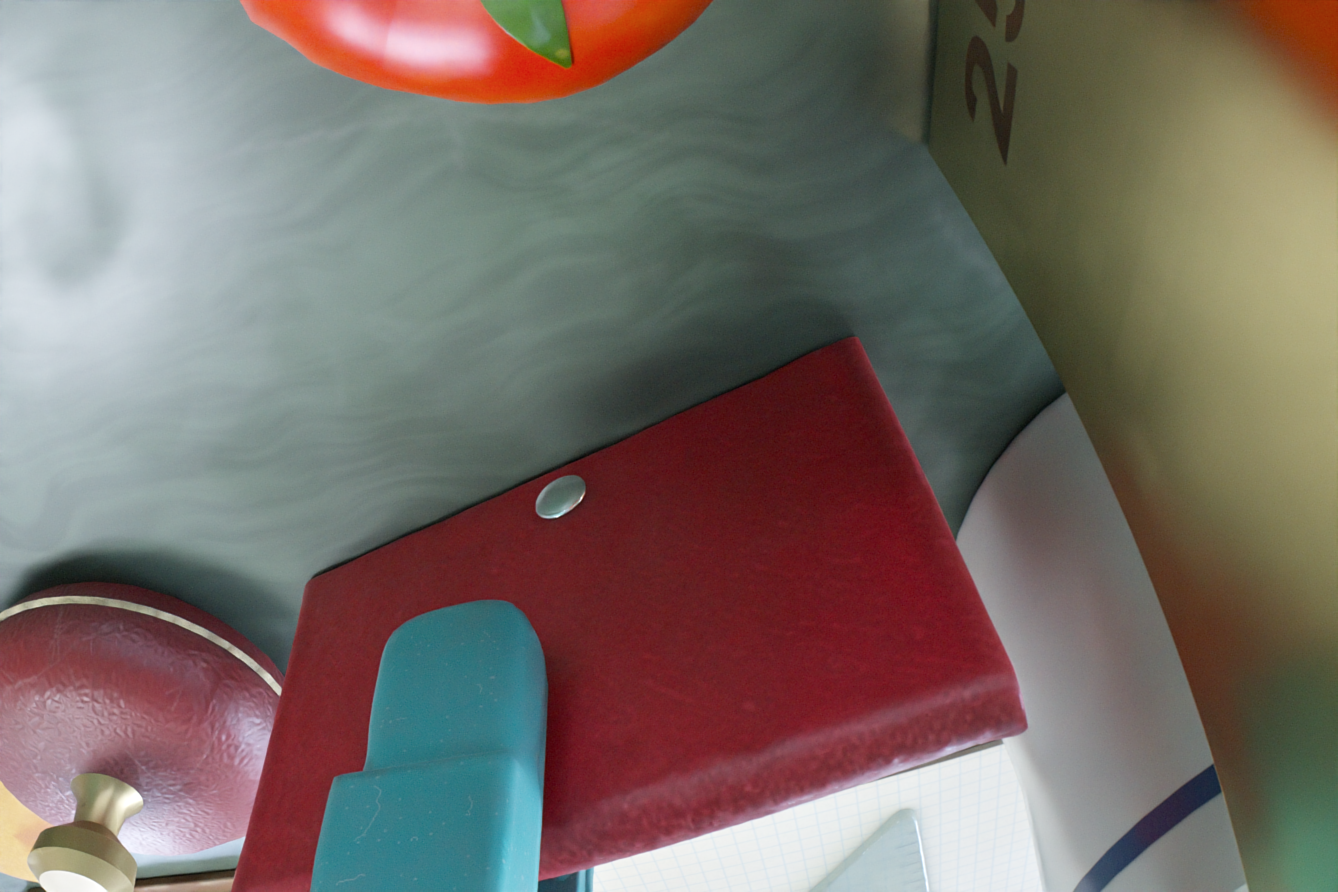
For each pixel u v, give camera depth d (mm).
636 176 127
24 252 151
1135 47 52
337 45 87
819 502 117
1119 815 94
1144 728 94
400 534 175
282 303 150
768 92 116
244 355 157
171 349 158
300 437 165
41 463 178
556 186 131
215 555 186
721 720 106
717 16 111
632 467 147
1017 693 83
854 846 208
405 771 107
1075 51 63
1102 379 64
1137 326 57
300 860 133
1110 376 62
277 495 174
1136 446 57
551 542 147
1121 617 105
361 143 132
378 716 121
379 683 126
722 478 133
